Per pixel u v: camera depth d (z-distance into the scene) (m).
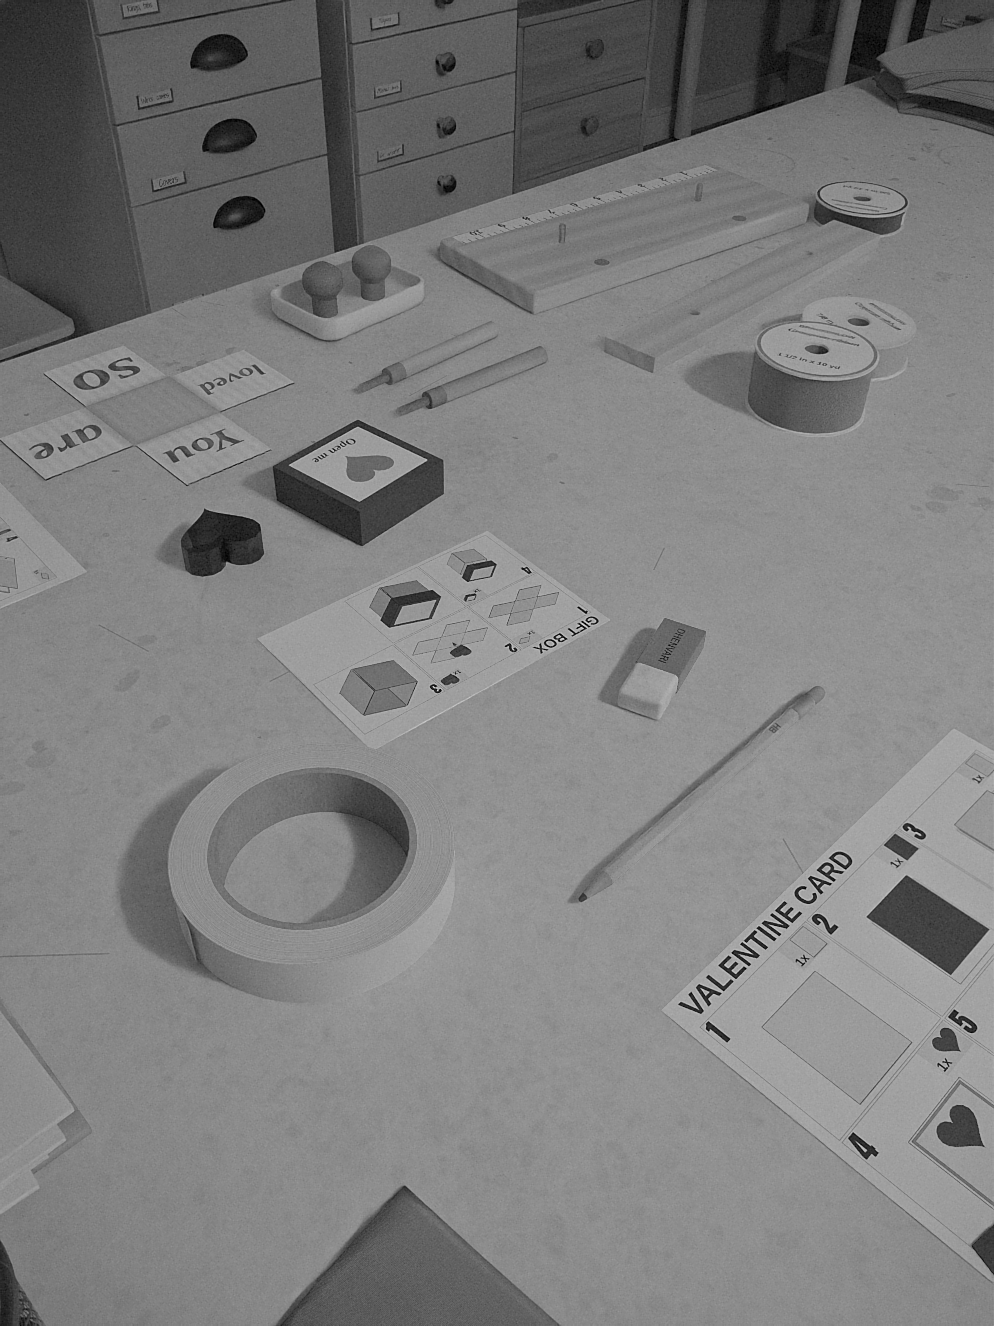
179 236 1.961
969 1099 0.421
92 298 2.146
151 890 0.482
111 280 2.052
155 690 0.570
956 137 1.188
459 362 0.819
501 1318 0.363
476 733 0.552
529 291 0.867
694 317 0.851
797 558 0.659
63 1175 0.395
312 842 0.502
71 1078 0.421
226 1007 0.443
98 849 0.497
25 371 0.798
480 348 0.835
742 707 0.569
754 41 3.618
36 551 0.649
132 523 0.671
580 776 0.534
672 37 3.368
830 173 1.106
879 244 0.985
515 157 2.423
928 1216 0.390
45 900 0.478
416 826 0.478
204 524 0.644
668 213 0.979
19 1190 0.378
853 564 0.656
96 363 0.805
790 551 0.663
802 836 0.510
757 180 1.089
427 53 2.112
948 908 0.483
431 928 0.459
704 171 1.052
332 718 0.558
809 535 0.675
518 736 0.552
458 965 0.459
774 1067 0.429
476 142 2.295
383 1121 0.411
